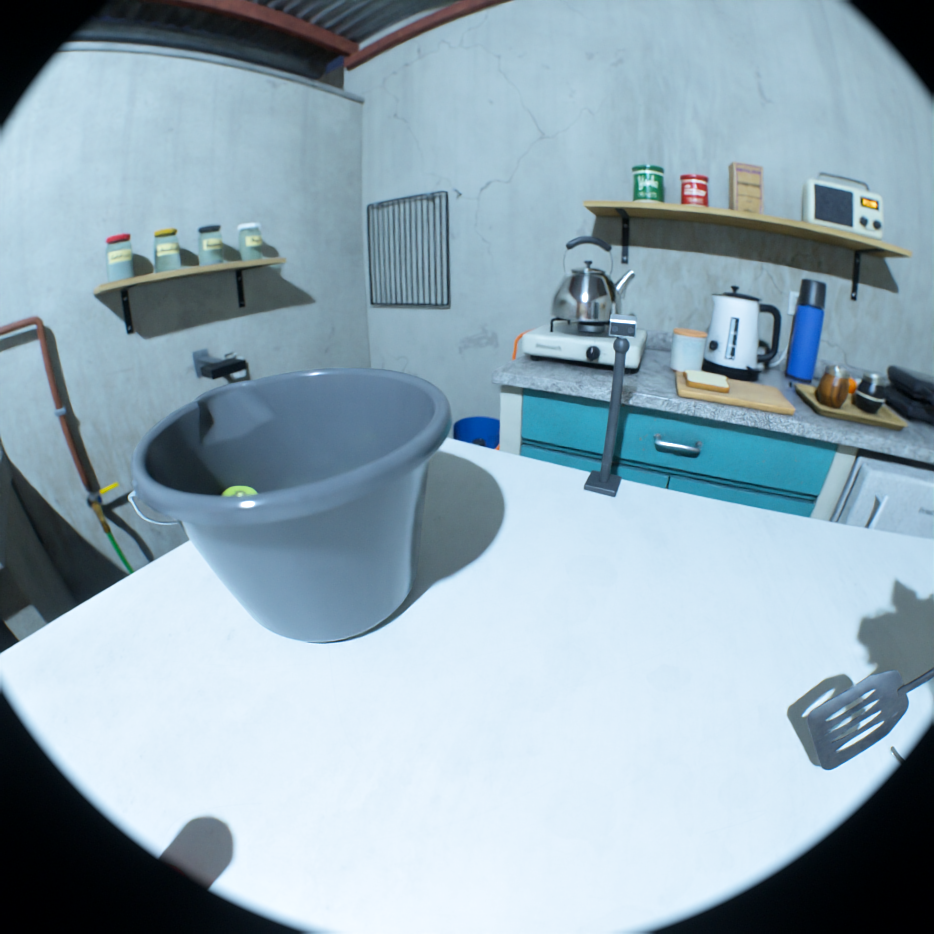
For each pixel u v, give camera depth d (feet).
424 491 1.263
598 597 1.387
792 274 2.843
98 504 2.331
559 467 2.405
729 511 1.836
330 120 4.036
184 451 1.187
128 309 2.562
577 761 0.758
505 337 4.696
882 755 0.374
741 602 1.233
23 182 1.207
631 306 3.835
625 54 2.748
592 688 0.998
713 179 2.922
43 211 1.500
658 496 2.041
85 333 2.208
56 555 1.979
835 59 1.568
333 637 1.107
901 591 0.954
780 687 0.817
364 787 0.674
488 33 3.257
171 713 0.728
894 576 1.054
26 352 1.683
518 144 3.736
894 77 1.211
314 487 0.766
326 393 1.698
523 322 4.514
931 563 1.000
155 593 1.209
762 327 3.189
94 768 0.393
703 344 2.716
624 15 2.509
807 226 2.189
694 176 2.677
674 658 1.057
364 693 0.985
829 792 0.380
